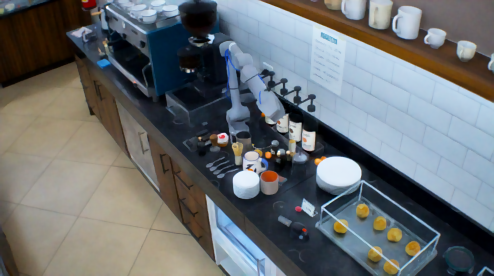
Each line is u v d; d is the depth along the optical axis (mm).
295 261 1612
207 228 2432
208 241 2518
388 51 1421
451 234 1653
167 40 2404
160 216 3082
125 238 2919
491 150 1423
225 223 2356
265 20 2274
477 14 1277
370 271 1529
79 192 3319
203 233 2536
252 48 2485
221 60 2363
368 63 1787
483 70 1223
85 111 4310
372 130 1923
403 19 1381
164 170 2585
